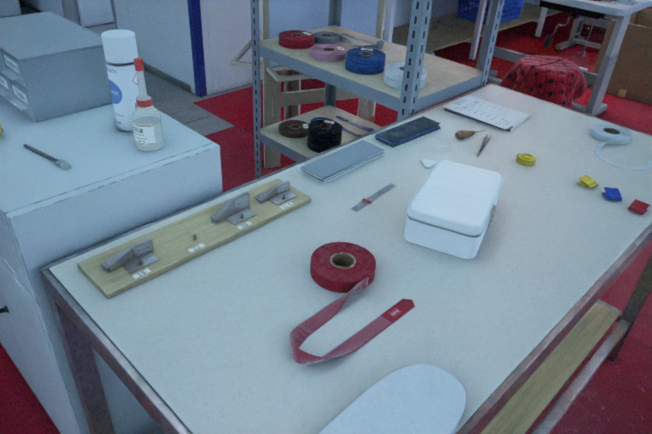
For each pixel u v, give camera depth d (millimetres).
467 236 1000
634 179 1327
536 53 4877
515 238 1093
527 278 989
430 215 1012
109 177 1019
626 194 1263
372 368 798
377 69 1780
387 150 1391
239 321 864
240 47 3717
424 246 1052
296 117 2336
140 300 893
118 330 836
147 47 3918
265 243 1038
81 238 1007
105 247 1004
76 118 1225
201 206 1134
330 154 1319
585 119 1627
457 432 717
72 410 1173
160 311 874
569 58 4799
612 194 1236
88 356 1061
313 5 2507
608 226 1147
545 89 2955
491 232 1107
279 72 2617
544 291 962
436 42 4328
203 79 3609
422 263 1011
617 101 3969
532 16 5229
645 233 1132
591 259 1047
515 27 5612
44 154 1067
